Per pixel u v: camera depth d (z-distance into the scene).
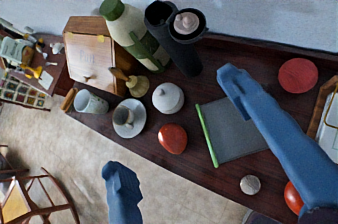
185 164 0.490
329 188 0.051
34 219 1.892
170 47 0.371
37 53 1.189
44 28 1.104
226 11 0.397
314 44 0.376
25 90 1.801
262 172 0.411
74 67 0.655
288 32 0.378
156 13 0.335
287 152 0.068
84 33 0.553
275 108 0.088
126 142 0.580
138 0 0.478
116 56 0.522
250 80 0.114
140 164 1.493
